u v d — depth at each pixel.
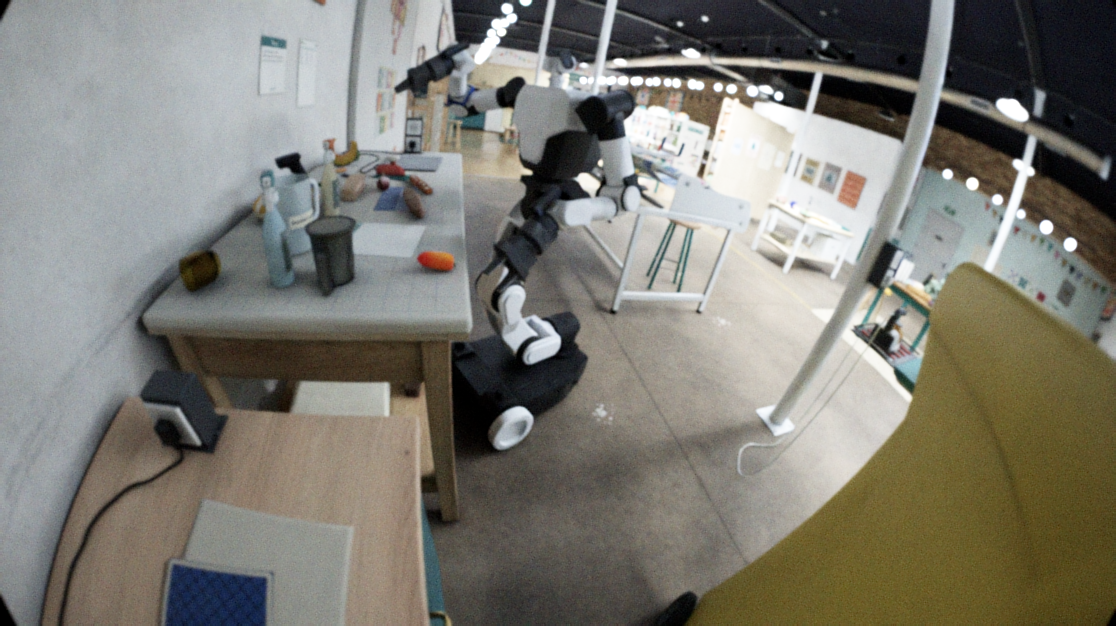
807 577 0.399
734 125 5.277
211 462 0.348
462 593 0.890
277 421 0.456
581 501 1.278
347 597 0.286
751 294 3.374
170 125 0.431
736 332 2.640
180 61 0.388
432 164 1.625
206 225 0.663
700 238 4.678
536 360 1.575
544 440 1.507
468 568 0.969
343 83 1.624
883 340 0.897
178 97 0.428
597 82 4.344
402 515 0.402
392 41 2.397
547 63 0.995
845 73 3.987
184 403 0.317
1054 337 0.107
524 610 0.882
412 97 4.117
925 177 5.568
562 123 0.989
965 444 0.208
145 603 0.133
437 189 1.302
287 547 0.306
